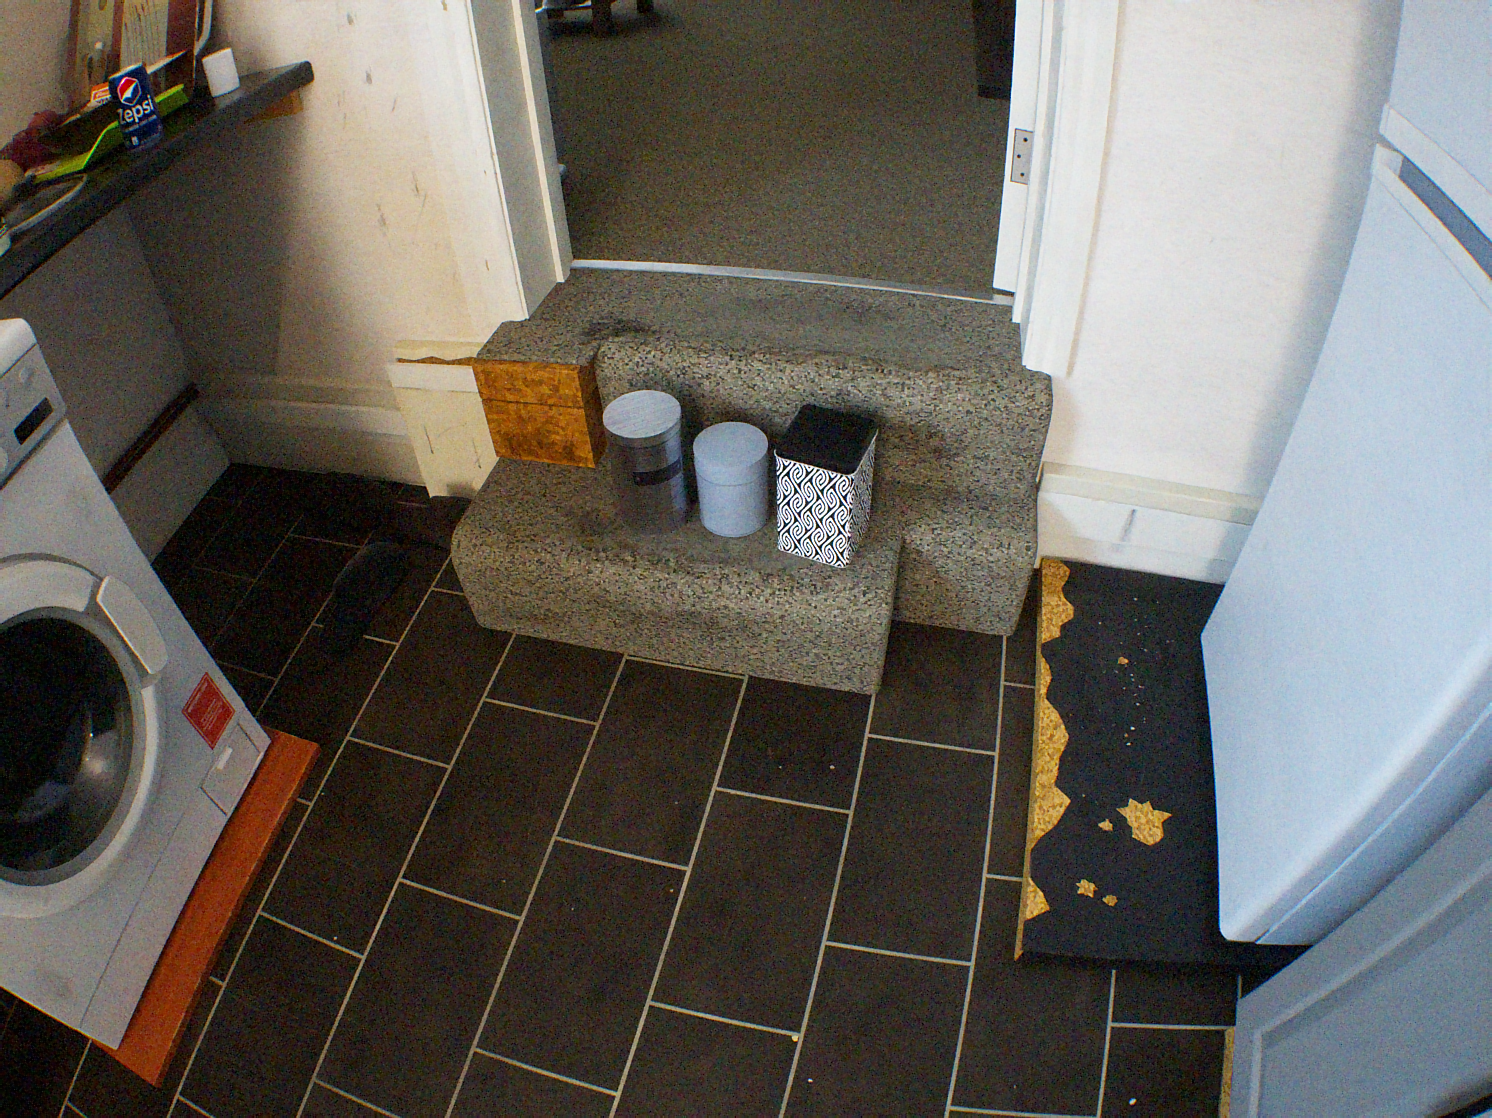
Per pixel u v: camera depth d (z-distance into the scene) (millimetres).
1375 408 732
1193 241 1008
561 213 1455
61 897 792
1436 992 425
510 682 1407
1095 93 900
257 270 1465
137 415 1579
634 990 1043
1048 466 1334
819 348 1286
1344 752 722
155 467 1659
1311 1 706
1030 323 1181
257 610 1554
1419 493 631
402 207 1302
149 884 1005
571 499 1396
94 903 889
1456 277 547
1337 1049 541
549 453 1447
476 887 1155
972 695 1329
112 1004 904
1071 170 991
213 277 1502
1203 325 1090
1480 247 530
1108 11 816
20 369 714
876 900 1110
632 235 1606
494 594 1407
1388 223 677
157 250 1479
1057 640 1333
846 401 1270
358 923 1114
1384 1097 434
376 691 1407
